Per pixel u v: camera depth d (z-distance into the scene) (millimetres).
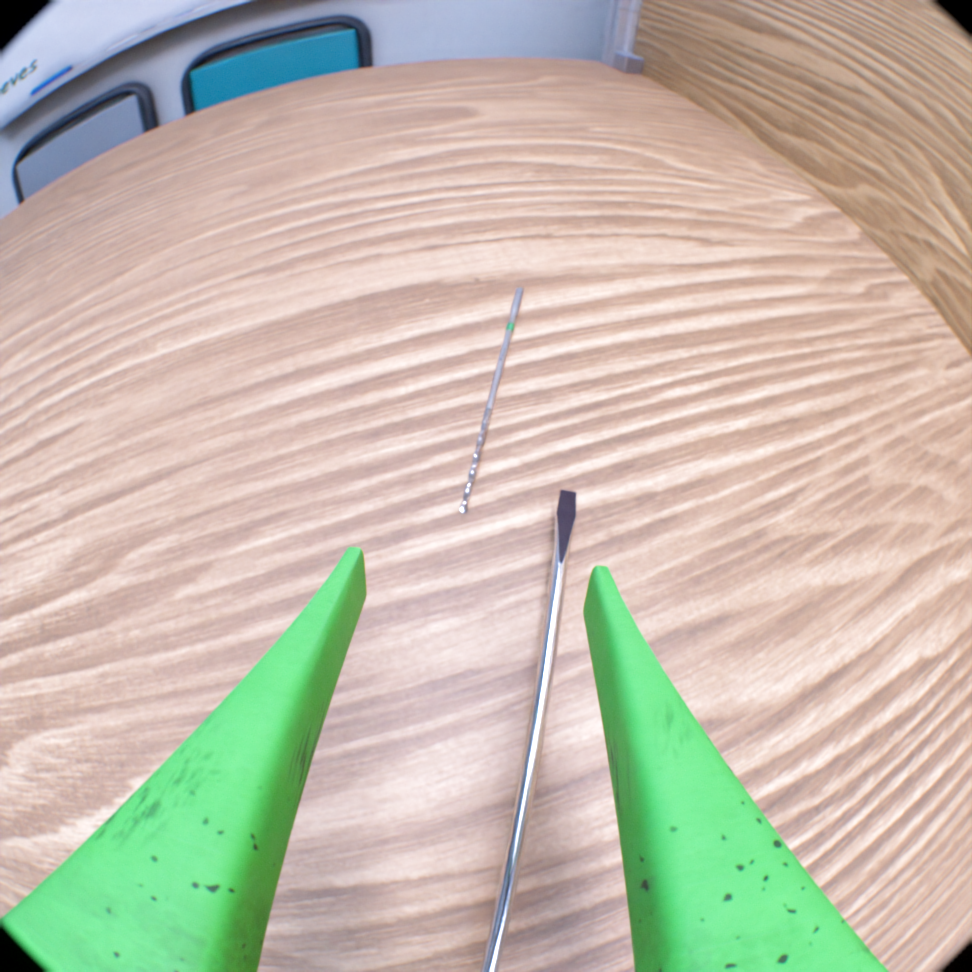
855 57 268
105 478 209
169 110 723
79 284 292
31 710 145
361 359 250
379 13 717
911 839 133
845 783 155
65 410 229
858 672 181
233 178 363
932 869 118
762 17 344
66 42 363
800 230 370
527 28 840
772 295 306
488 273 289
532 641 187
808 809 151
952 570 207
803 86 368
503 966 121
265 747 58
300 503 209
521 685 178
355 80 527
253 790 51
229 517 204
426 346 256
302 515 207
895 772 154
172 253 303
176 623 179
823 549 211
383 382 243
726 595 199
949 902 99
